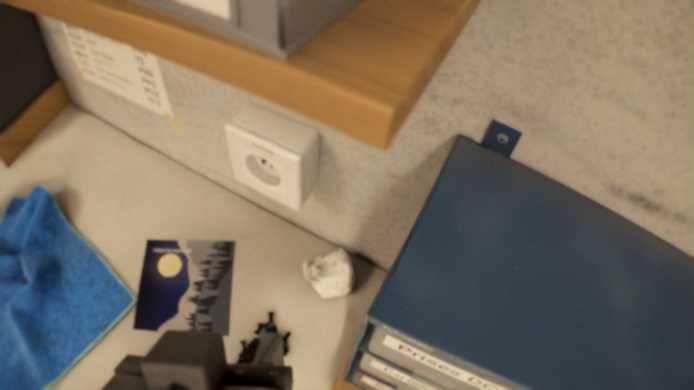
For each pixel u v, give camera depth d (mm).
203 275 484
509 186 281
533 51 232
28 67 511
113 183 544
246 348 435
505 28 231
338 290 473
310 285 491
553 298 236
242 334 450
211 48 133
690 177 225
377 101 119
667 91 198
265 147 369
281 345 262
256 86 137
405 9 150
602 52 207
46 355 388
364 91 121
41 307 421
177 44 139
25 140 556
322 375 433
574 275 246
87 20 155
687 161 219
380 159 374
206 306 463
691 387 201
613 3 183
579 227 267
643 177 249
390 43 136
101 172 552
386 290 233
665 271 252
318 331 461
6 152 524
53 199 479
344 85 122
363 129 129
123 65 458
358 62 128
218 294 472
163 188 547
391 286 235
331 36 135
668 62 186
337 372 436
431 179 361
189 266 488
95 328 424
